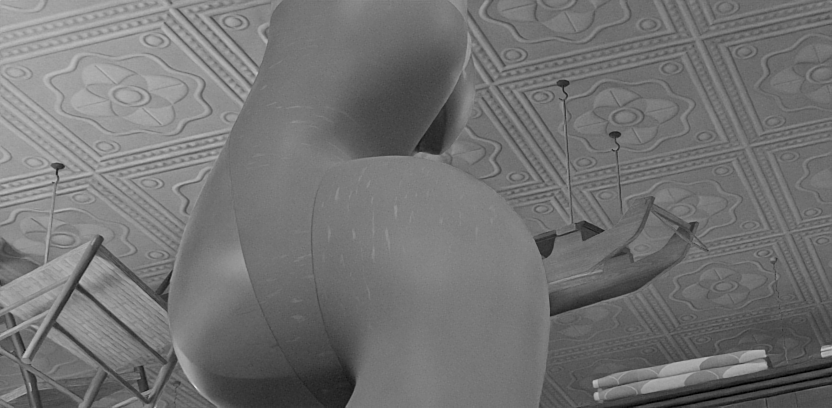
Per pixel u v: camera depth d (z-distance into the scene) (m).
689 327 5.859
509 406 0.918
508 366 0.921
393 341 0.897
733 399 3.510
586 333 5.783
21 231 4.626
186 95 4.138
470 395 0.894
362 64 1.012
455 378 0.891
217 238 0.946
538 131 4.524
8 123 4.141
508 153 4.607
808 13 4.187
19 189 4.427
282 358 0.922
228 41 3.959
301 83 0.996
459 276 0.917
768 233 5.276
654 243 5.229
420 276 0.910
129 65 3.991
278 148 0.974
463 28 1.080
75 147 4.281
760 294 5.689
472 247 0.931
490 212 0.955
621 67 4.294
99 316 4.281
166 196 4.564
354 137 1.022
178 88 4.106
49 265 4.158
